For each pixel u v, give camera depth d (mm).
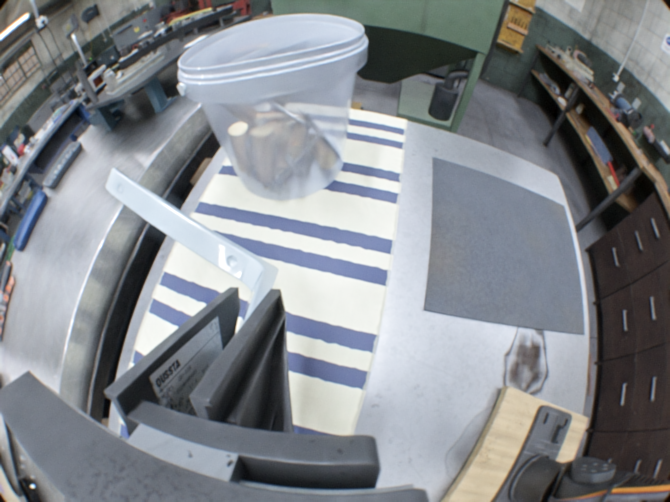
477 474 159
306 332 250
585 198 1480
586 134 1196
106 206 319
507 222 308
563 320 241
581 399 187
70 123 840
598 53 913
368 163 352
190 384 60
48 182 375
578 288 260
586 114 1486
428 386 224
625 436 334
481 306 256
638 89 566
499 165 366
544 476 107
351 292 269
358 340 247
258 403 71
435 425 204
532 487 108
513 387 214
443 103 953
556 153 1725
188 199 328
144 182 273
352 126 393
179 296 264
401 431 203
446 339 245
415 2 533
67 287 250
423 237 300
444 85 904
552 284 265
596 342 938
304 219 309
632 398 428
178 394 53
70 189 353
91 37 1763
